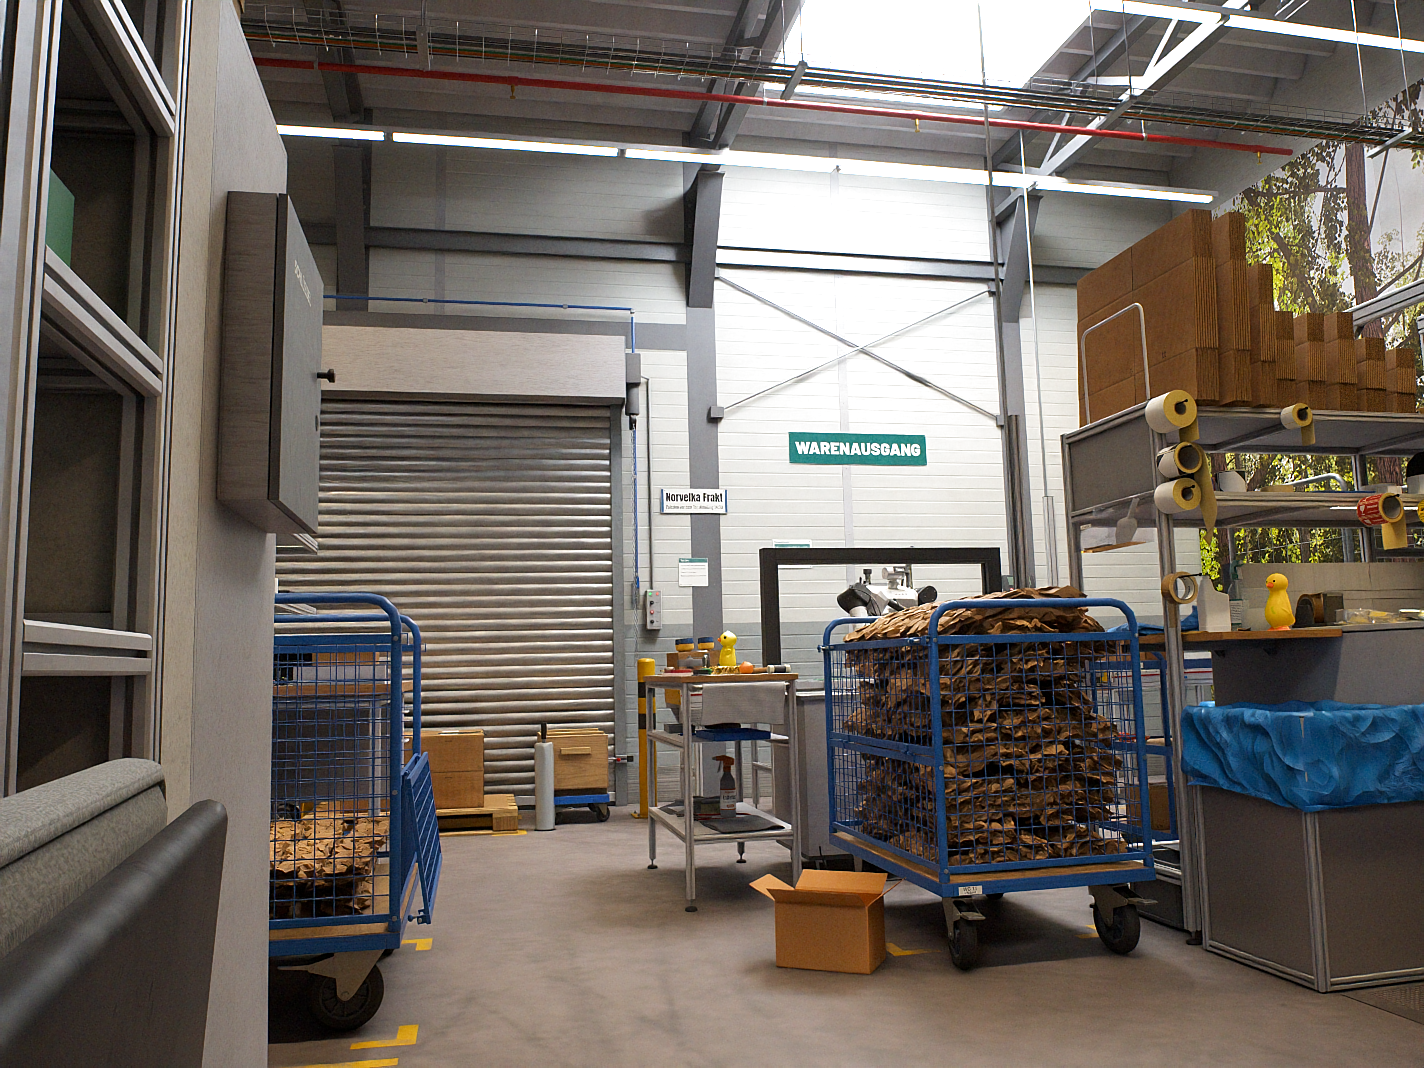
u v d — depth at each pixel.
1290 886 3.055
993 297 8.693
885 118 8.277
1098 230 8.981
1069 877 3.323
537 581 7.566
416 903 4.434
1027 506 8.522
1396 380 3.935
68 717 1.083
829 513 8.179
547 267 7.965
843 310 8.408
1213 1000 2.902
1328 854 2.984
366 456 7.438
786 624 8.000
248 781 1.521
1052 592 3.516
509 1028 2.843
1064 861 3.334
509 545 7.557
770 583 5.067
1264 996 2.918
